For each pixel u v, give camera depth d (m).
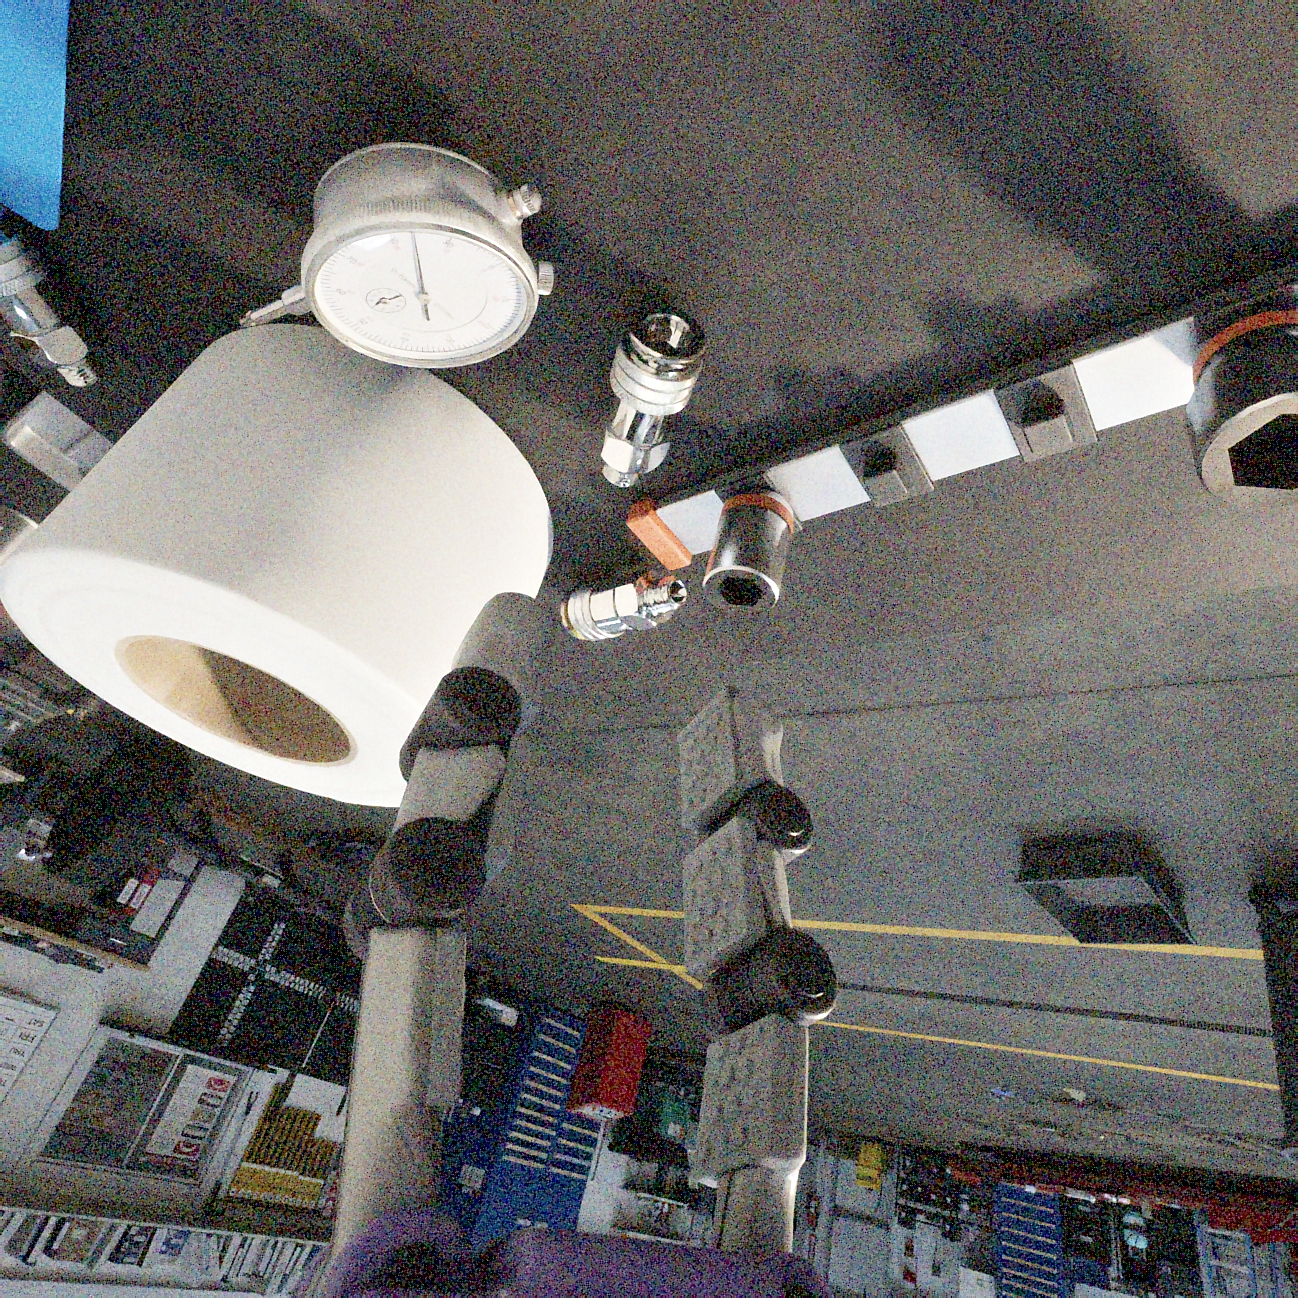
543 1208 7.537
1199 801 2.152
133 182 0.229
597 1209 9.231
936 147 0.174
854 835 2.875
